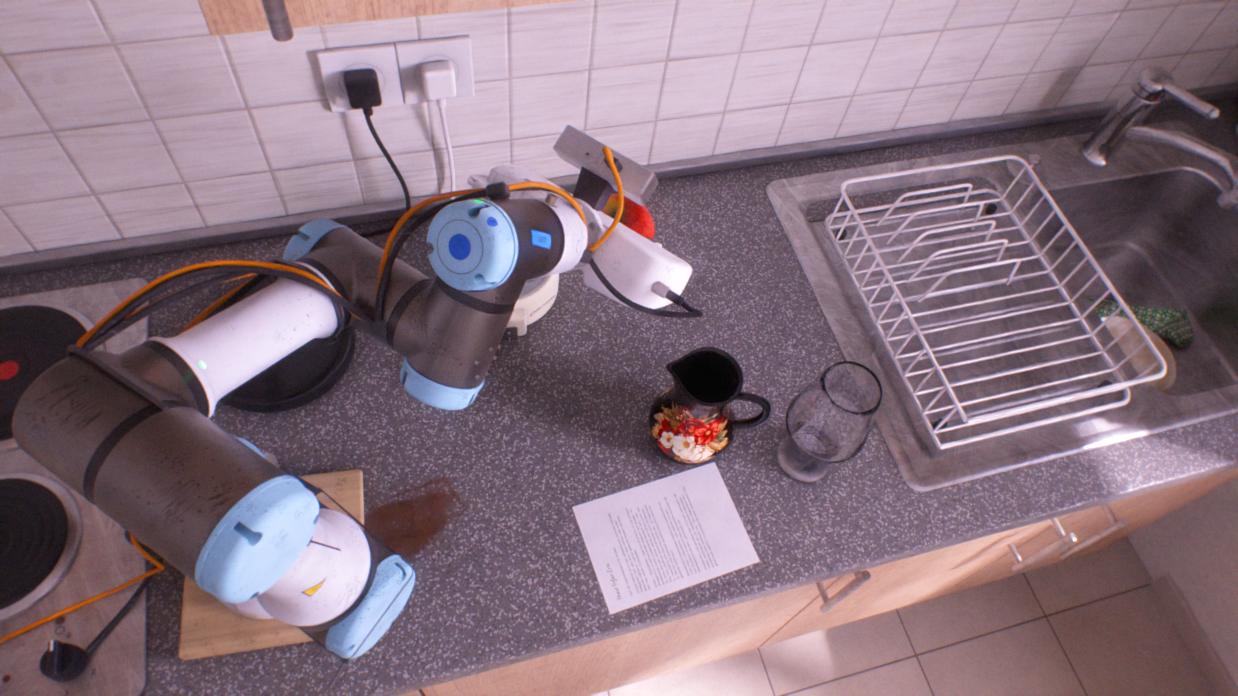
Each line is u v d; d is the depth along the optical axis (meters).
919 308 1.125
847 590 1.044
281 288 0.587
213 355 0.531
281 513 0.448
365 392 0.976
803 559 0.920
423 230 1.110
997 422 1.041
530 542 0.901
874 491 0.971
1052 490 0.994
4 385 0.921
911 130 1.272
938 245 1.188
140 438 0.455
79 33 0.797
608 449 0.967
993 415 0.941
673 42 1.008
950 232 1.203
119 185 0.963
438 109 0.997
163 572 0.848
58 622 0.808
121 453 0.450
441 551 0.886
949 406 1.026
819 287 1.117
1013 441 1.022
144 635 0.810
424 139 1.031
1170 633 1.846
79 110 0.867
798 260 1.144
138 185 0.971
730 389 0.871
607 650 1.171
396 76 0.928
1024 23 1.148
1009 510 0.975
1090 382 1.085
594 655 1.177
